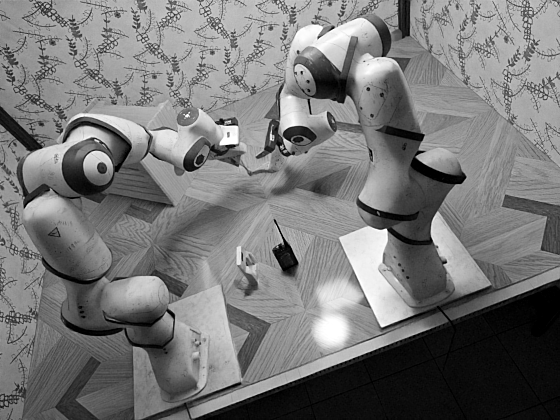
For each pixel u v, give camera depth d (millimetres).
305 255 1237
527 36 1102
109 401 1118
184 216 1486
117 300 828
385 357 1765
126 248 1467
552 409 1488
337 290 1136
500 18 1179
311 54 713
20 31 1392
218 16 1542
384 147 757
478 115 1395
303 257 1234
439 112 1455
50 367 1240
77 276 765
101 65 1559
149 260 1400
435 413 1584
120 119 864
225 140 1169
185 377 1021
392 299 1061
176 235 1438
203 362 1088
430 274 994
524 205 1138
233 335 1138
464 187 1230
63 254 735
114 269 1419
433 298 1024
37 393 1196
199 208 1490
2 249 1339
